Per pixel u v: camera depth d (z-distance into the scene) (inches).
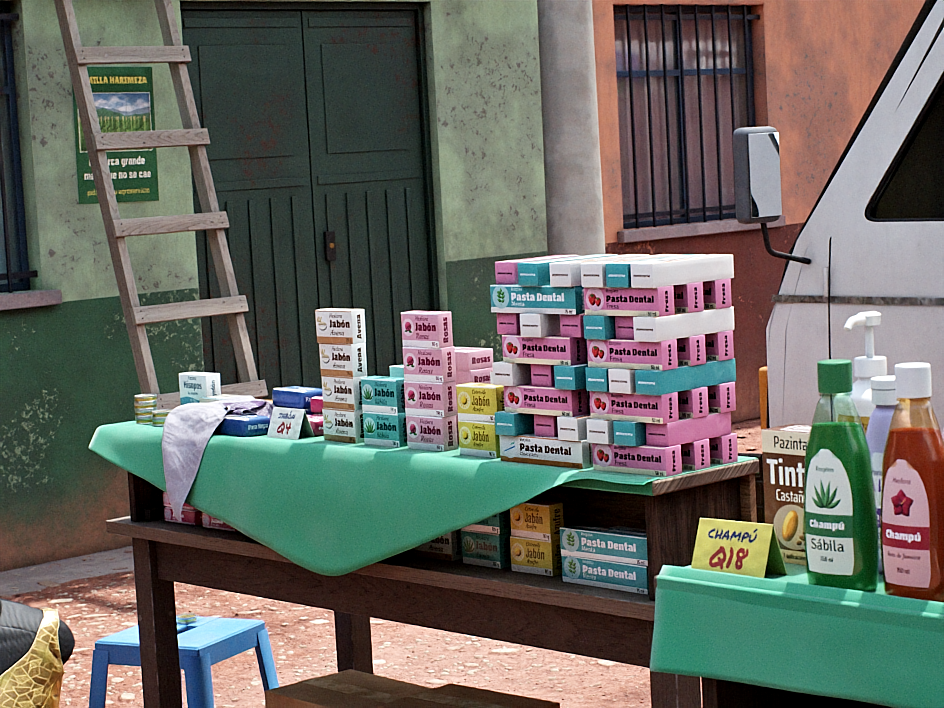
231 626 188.85
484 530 145.42
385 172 366.82
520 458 139.45
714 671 82.54
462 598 146.35
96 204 324.86
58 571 313.90
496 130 380.50
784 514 85.36
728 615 82.12
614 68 406.12
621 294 131.74
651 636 133.48
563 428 136.04
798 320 206.17
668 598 84.21
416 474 143.60
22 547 318.36
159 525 168.69
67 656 178.23
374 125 364.85
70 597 295.80
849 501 78.99
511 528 143.57
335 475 149.30
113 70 325.88
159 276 333.09
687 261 131.44
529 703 161.16
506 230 382.95
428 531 142.56
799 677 79.72
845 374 79.14
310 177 356.63
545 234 389.57
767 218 200.92
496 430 140.26
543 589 137.95
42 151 318.16
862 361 86.96
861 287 200.81
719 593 82.41
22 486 318.03
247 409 163.04
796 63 442.69
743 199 199.12
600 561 136.85
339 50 359.12
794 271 206.33
